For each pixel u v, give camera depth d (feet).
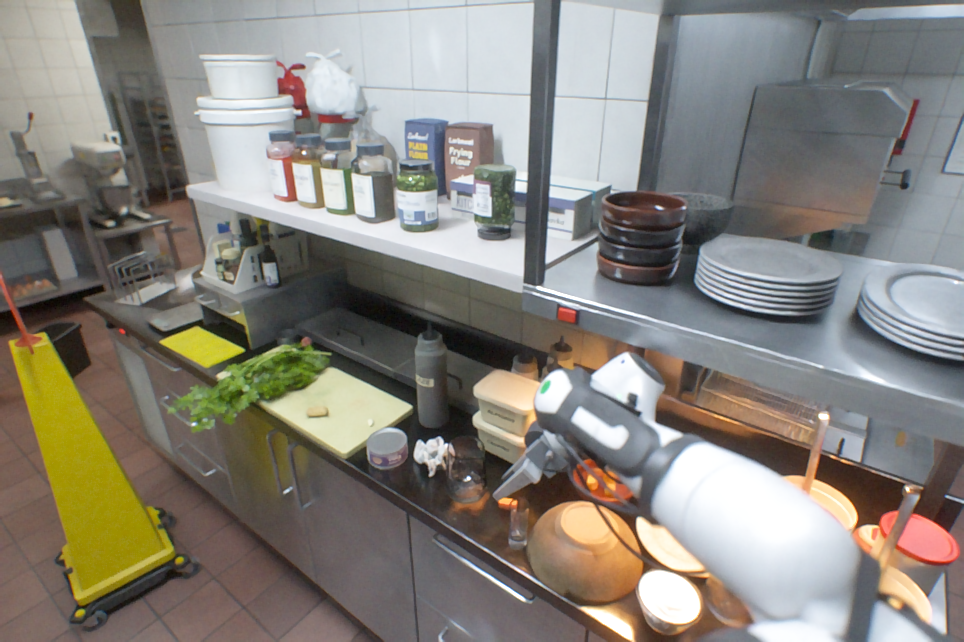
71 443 5.651
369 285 6.618
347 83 5.202
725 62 4.587
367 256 6.439
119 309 6.918
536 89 2.492
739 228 6.342
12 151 13.466
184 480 8.368
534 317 5.216
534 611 3.717
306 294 6.347
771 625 1.306
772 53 5.842
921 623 1.291
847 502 3.353
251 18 6.171
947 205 9.645
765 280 2.517
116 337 7.456
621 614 3.143
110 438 9.282
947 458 3.333
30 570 6.905
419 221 3.922
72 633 6.153
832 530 1.328
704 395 4.755
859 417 5.014
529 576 3.374
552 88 2.498
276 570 6.903
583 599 3.199
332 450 4.410
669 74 3.573
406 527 4.391
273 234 6.190
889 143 5.145
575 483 2.127
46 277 14.063
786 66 6.598
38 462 8.740
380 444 4.304
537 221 2.748
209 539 7.348
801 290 2.484
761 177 5.911
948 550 2.887
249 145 4.979
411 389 5.259
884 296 2.436
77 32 13.849
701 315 2.591
